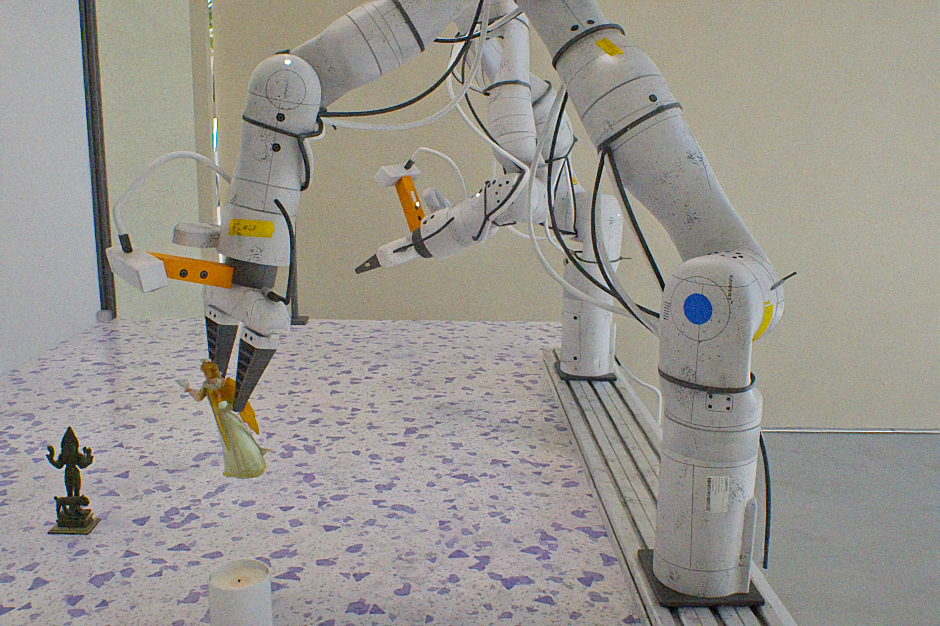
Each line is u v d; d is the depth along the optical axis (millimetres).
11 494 1100
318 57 845
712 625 764
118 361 1732
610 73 798
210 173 3407
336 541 995
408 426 1384
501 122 1233
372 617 841
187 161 3289
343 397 1527
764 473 882
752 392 758
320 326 2065
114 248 798
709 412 762
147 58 2852
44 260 1792
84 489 1121
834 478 3222
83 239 1987
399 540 1000
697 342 756
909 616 2288
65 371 1655
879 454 3469
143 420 1389
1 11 1594
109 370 1668
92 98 1988
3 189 1618
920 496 3063
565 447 1303
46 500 1085
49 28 1793
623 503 1033
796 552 2646
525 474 1199
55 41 1823
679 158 792
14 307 1667
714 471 772
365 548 980
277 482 1157
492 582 910
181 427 1361
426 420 1414
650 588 827
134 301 2783
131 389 1551
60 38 1846
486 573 929
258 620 781
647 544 917
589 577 923
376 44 811
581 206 1468
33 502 1078
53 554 948
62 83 1862
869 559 2602
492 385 1613
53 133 1824
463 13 1266
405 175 1336
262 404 1481
